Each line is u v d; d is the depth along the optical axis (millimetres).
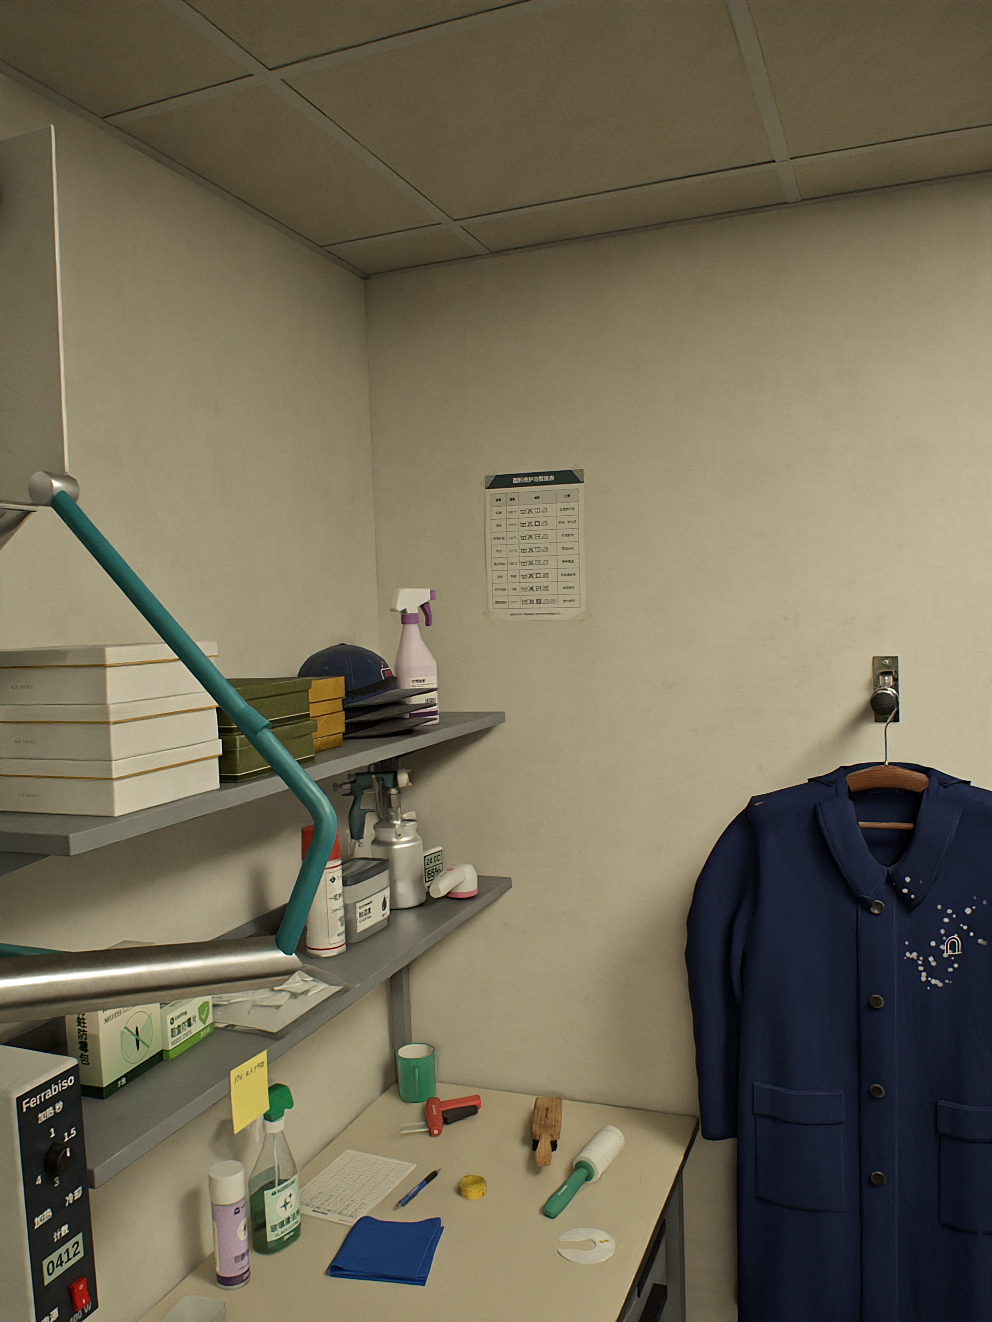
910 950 1683
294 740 1414
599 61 1353
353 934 1777
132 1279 1474
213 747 1245
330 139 1549
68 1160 944
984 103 1496
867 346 1844
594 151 1628
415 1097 2121
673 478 1985
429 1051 2182
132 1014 1227
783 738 1936
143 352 1550
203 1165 1635
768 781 1951
